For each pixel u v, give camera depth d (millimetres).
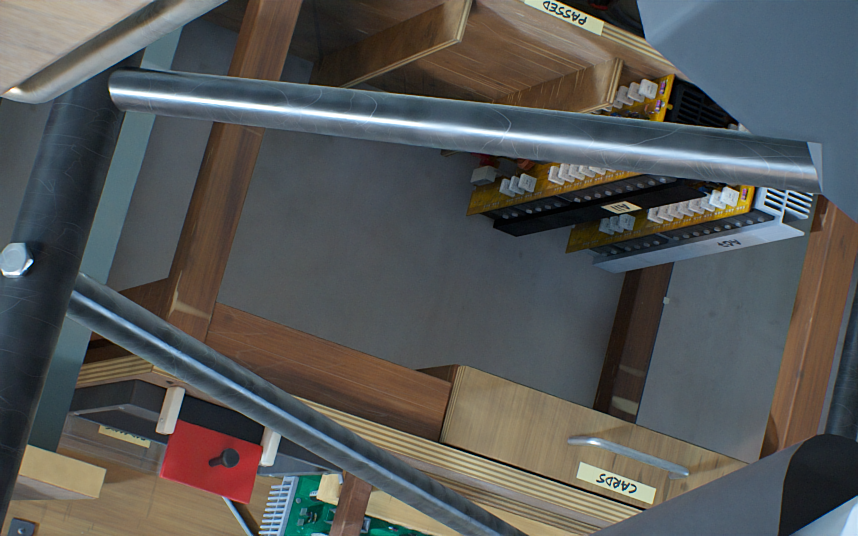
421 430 2273
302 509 2519
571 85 2521
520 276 2859
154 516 2594
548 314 2871
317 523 2527
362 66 2573
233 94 871
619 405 2830
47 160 890
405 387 2269
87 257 1881
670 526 56
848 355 1986
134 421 2404
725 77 84
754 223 2519
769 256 3026
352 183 2770
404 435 2246
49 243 881
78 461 1796
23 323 873
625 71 2483
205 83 879
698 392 2957
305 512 2509
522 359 2849
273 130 2731
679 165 793
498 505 2341
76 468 1795
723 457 2408
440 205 2819
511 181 2662
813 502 60
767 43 83
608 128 804
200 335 2175
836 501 60
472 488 2330
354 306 2756
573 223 2692
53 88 616
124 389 2216
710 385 2966
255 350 2204
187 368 987
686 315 2960
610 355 2863
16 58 425
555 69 2536
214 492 2186
